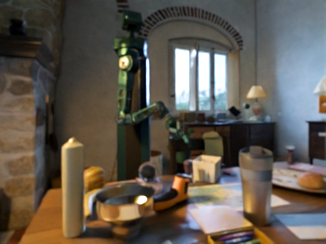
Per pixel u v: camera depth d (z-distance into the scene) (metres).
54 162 2.835
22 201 1.834
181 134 1.099
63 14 2.885
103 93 3.096
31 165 1.854
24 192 1.833
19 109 1.819
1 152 1.776
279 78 3.709
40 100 2.073
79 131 2.970
